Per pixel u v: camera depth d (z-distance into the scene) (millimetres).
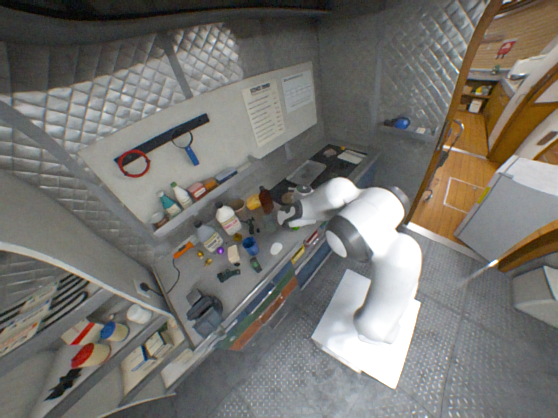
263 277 856
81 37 428
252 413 972
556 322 969
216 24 753
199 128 911
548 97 1670
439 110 1034
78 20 380
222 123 997
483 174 2218
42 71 446
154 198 869
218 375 1167
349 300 810
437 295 1317
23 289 576
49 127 491
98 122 591
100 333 732
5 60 412
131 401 799
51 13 363
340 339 697
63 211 567
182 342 990
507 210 1116
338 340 695
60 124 507
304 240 982
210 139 982
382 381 554
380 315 420
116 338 687
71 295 550
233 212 1020
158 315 807
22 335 461
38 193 504
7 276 540
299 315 1436
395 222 357
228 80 930
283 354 1236
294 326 1378
